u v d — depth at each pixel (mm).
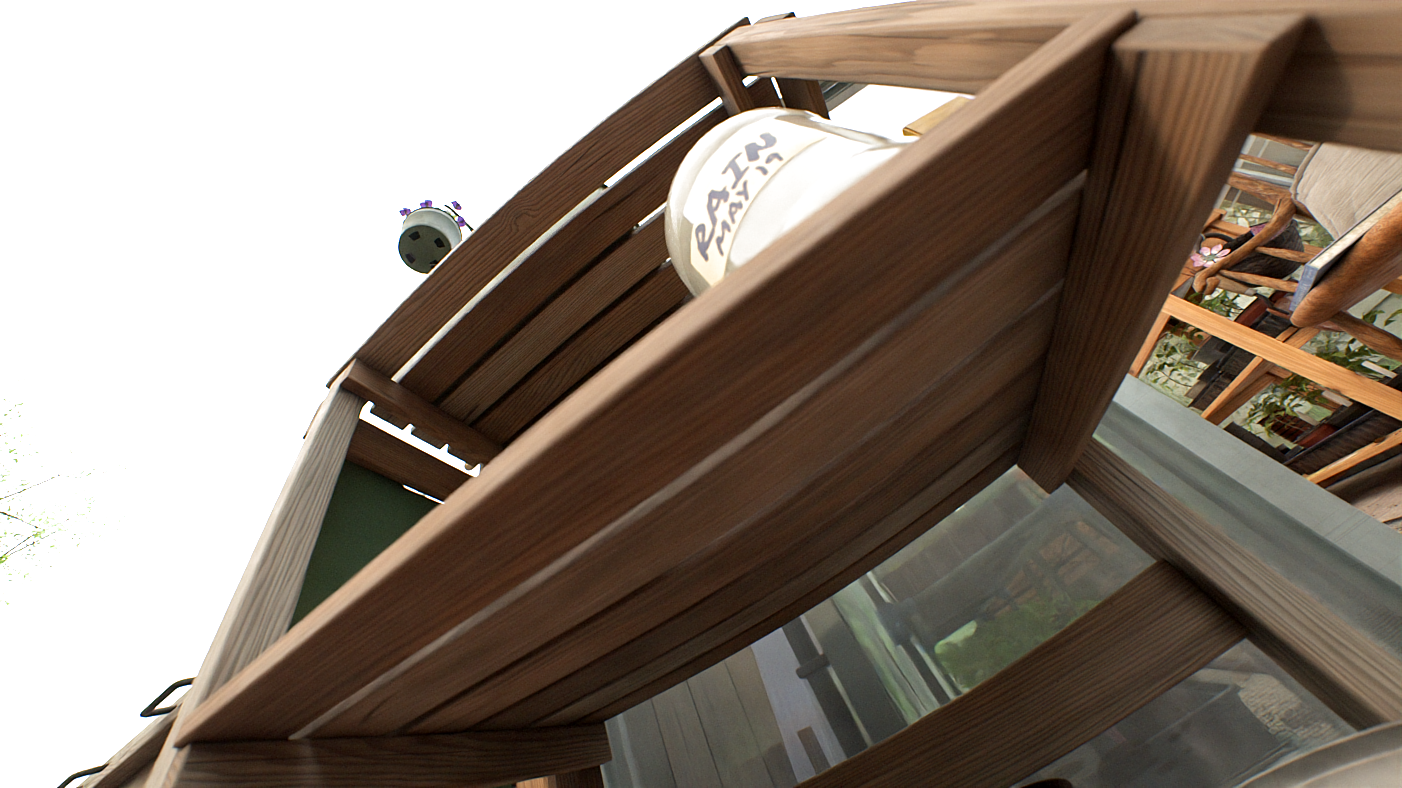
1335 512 253
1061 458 272
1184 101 96
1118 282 152
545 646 233
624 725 521
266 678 155
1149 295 142
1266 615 196
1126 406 375
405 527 447
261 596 243
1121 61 103
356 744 224
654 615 247
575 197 428
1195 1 94
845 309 137
